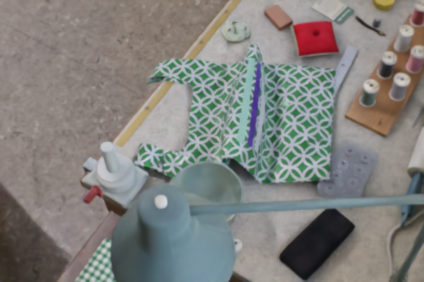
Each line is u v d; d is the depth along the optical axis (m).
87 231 2.077
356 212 1.250
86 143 2.240
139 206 0.695
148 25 2.493
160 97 1.398
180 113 1.376
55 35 2.484
